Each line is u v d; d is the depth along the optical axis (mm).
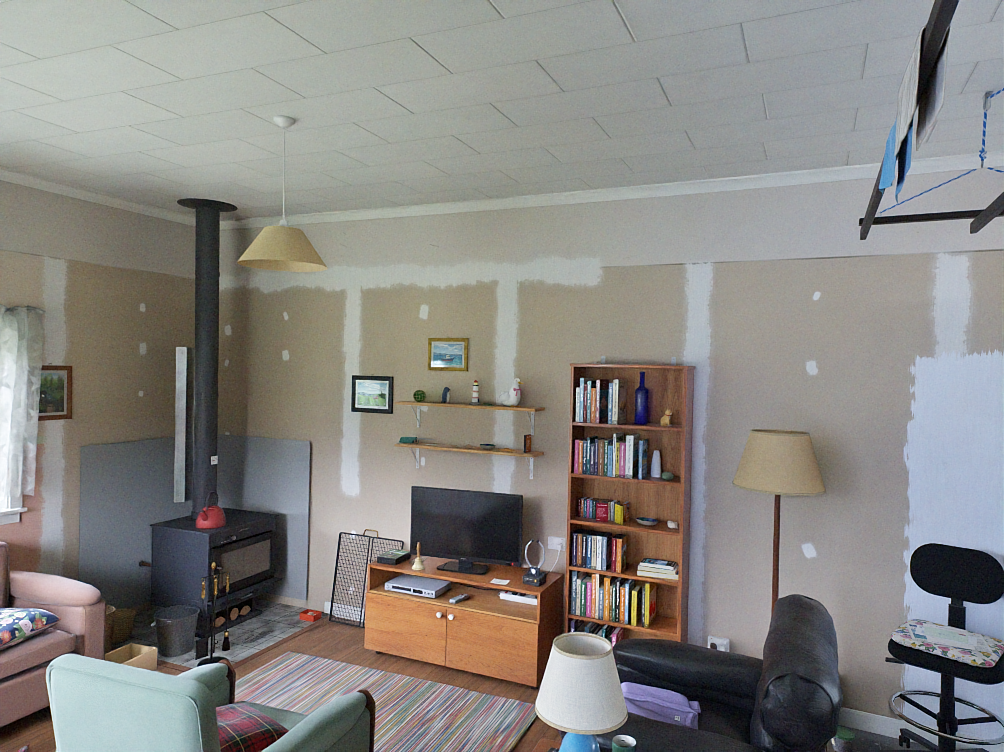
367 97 2780
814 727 2119
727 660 2963
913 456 3531
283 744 2280
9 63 2594
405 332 4749
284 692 3857
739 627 3882
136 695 2043
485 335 4500
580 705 1926
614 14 2090
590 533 4015
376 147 3419
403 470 4770
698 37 2225
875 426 3596
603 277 4171
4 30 2334
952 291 3455
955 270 3450
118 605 4813
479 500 4231
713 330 3915
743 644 3875
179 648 4289
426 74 2545
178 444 4843
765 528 3818
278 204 4738
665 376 4010
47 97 2914
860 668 3643
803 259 3723
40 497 4342
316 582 5087
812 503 3721
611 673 1979
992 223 3389
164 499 5109
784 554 3781
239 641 4517
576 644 2133
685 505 3803
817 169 3640
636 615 3879
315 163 3727
